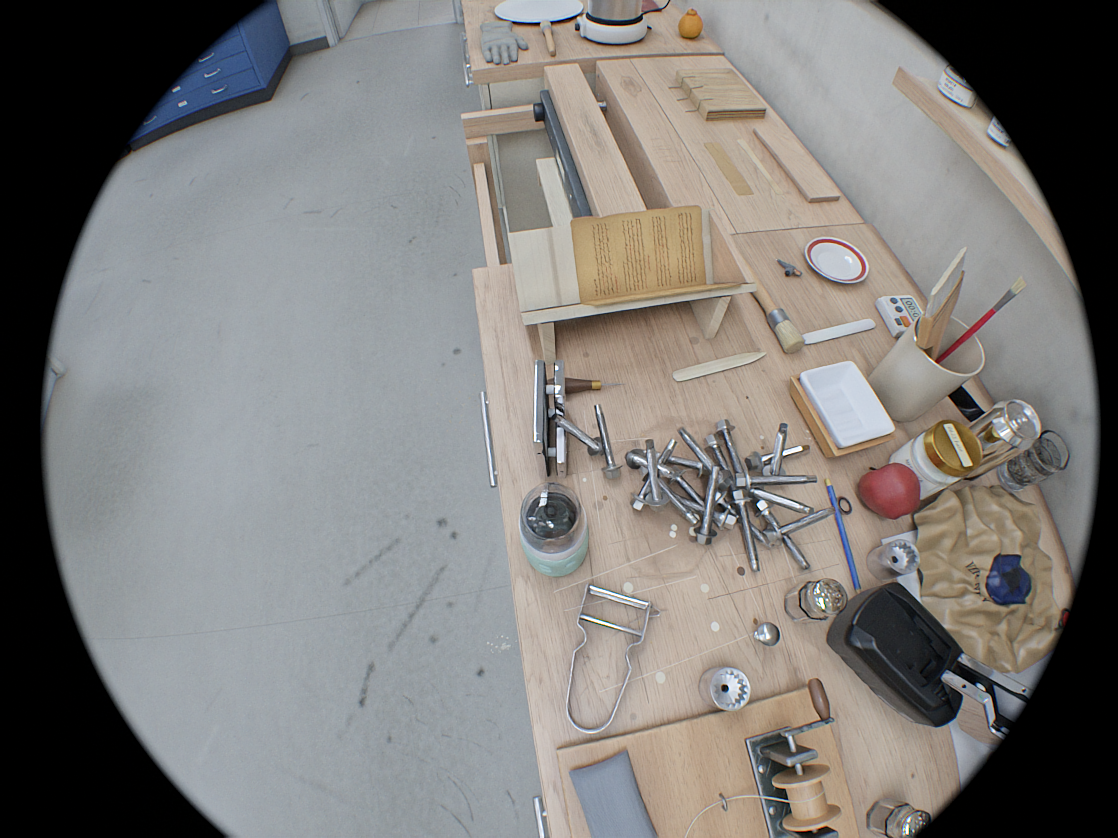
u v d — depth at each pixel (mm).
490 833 1081
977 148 434
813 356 660
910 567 472
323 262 2038
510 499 564
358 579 1390
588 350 668
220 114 2832
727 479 547
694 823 393
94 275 2106
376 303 1911
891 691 414
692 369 646
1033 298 524
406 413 1661
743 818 393
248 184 2372
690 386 638
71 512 1475
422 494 1518
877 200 778
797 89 909
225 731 1174
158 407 1690
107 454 1593
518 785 1137
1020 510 514
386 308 1897
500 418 617
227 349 1816
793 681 466
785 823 344
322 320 1874
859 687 459
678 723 436
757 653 480
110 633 1280
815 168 863
